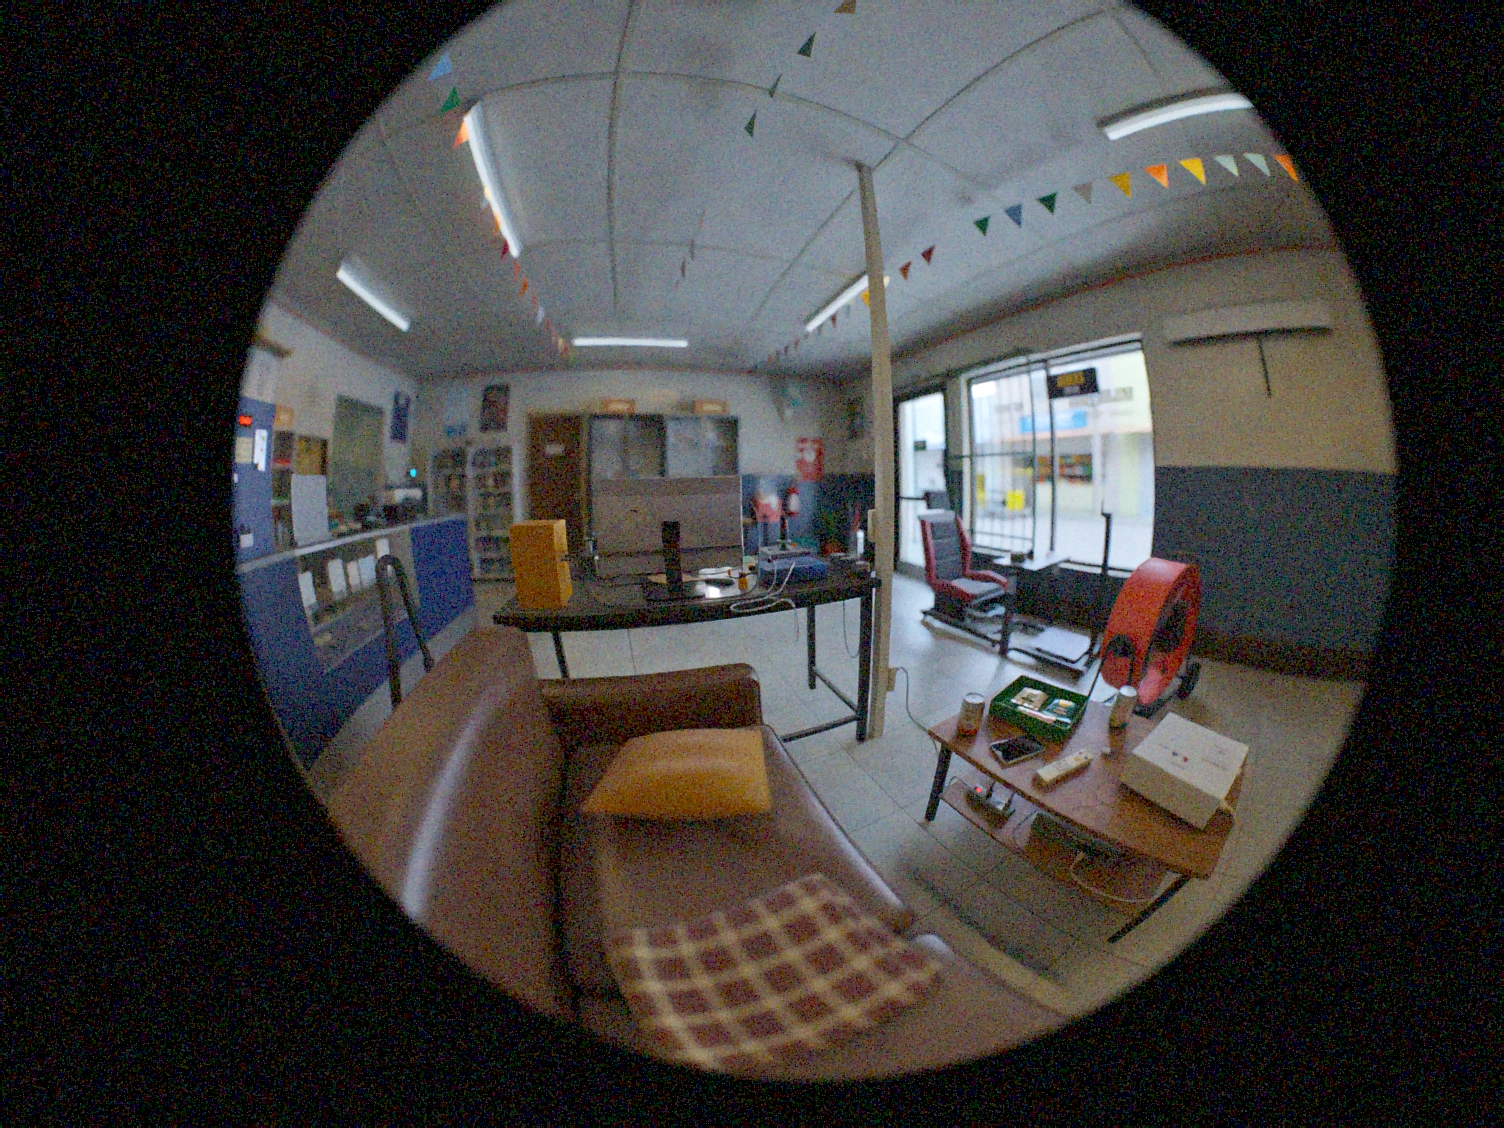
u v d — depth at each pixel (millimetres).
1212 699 805
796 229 1756
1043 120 682
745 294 2560
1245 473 999
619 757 575
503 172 727
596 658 1879
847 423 5128
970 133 896
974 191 1286
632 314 2651
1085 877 327
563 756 615
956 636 2306
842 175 1290
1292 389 585
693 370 4222
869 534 1331
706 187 1316
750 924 255
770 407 4718
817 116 905
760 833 475
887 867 645
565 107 551
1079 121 596
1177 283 1197
